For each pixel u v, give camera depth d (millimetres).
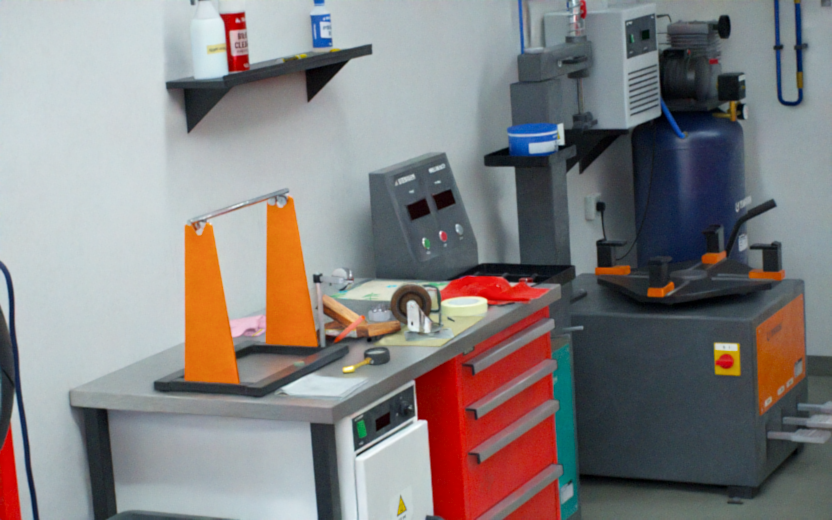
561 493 5763
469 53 6389
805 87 7482
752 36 7534
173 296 4914
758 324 6193
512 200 6716
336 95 5620
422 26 6088
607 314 6336
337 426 4336
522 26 6667
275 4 5313
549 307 5663
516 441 5182
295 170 5427
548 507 5382
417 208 5640
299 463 4399
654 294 6232
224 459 4486
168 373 4630
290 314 4709
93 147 4606
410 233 5574
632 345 6316
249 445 4448
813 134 7504
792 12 7448
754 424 6190
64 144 4508
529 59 6378
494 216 6589
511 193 6707
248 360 4704
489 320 4953
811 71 7460
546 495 5368
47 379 4473
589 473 6473
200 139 5005
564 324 5764
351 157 5707
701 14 7606
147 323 4817
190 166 4968
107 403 4494
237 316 5181
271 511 4457
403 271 5573
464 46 6355
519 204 6477
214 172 5066
